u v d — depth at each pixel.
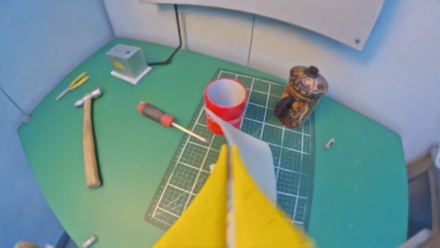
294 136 0.355
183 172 0.316
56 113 0.425
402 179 0.255
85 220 0.249
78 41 0.561
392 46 0.225
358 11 0.185
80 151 0.345
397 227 0.189
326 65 0.376
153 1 0.383
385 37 0.225
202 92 0.446
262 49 0.450
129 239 0.238
